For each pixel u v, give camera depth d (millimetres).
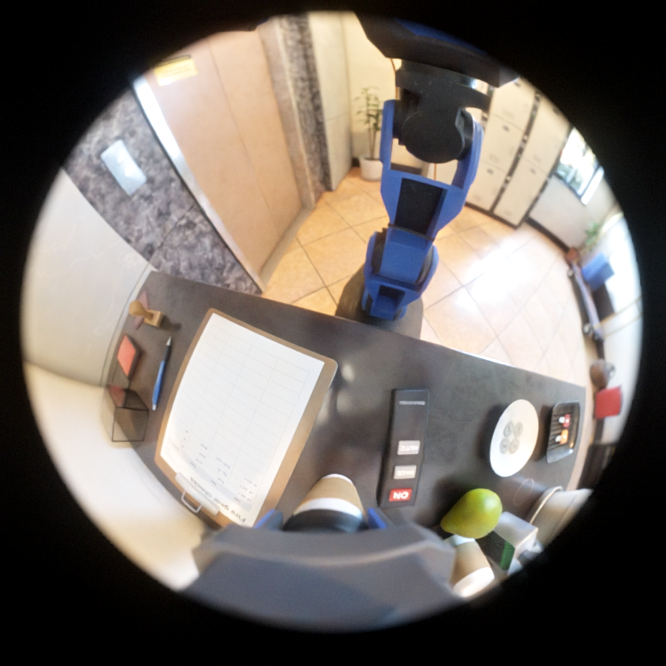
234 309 261
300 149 989
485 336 961
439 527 112
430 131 148
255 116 571
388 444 164
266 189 1010
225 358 228
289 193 1275
